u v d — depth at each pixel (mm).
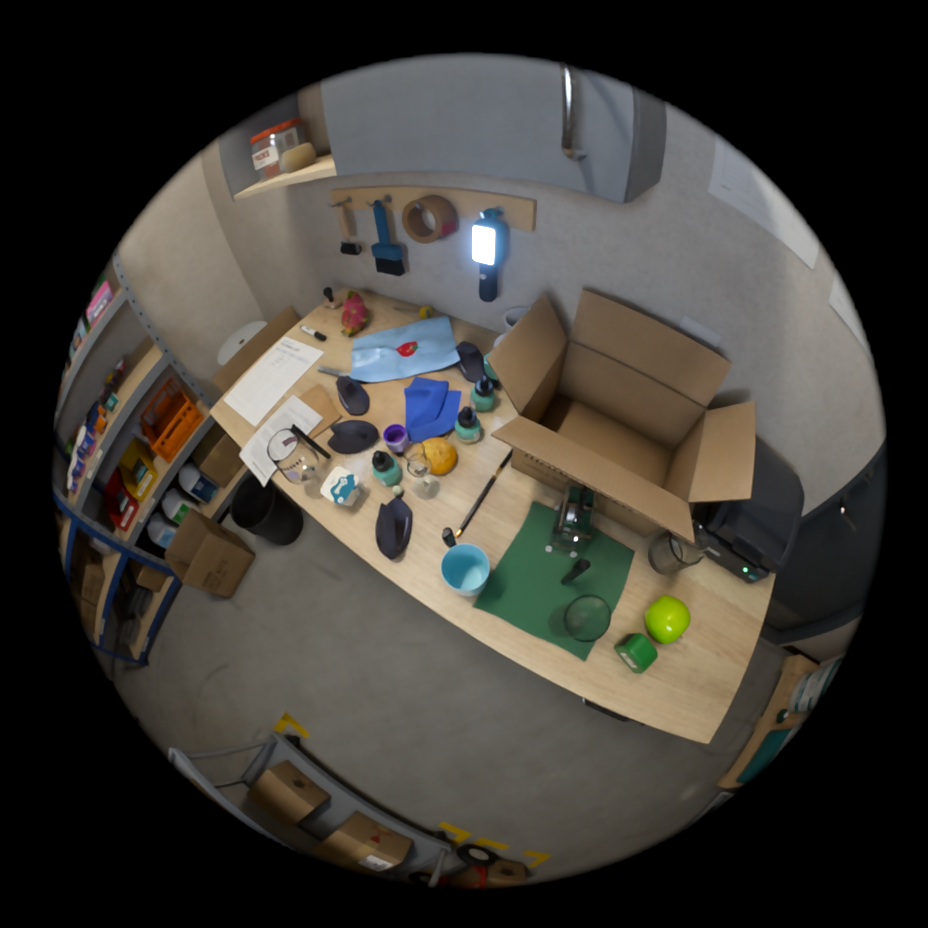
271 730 1074
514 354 493
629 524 576
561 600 539
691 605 510
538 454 413
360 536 610
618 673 471
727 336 459
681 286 452
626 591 538
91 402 791
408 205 539
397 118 212
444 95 168
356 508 636
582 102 130
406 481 657
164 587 1281
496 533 603
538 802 916
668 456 651
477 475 657
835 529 543
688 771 858
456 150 237
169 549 1130
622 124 134
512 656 502
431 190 537
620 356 557
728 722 950
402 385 765
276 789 693
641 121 131
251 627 1327
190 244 947
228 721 1059
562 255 554
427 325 844
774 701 872
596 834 748
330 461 687
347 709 1164
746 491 356
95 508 975
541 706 1157
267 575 1456
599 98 116
